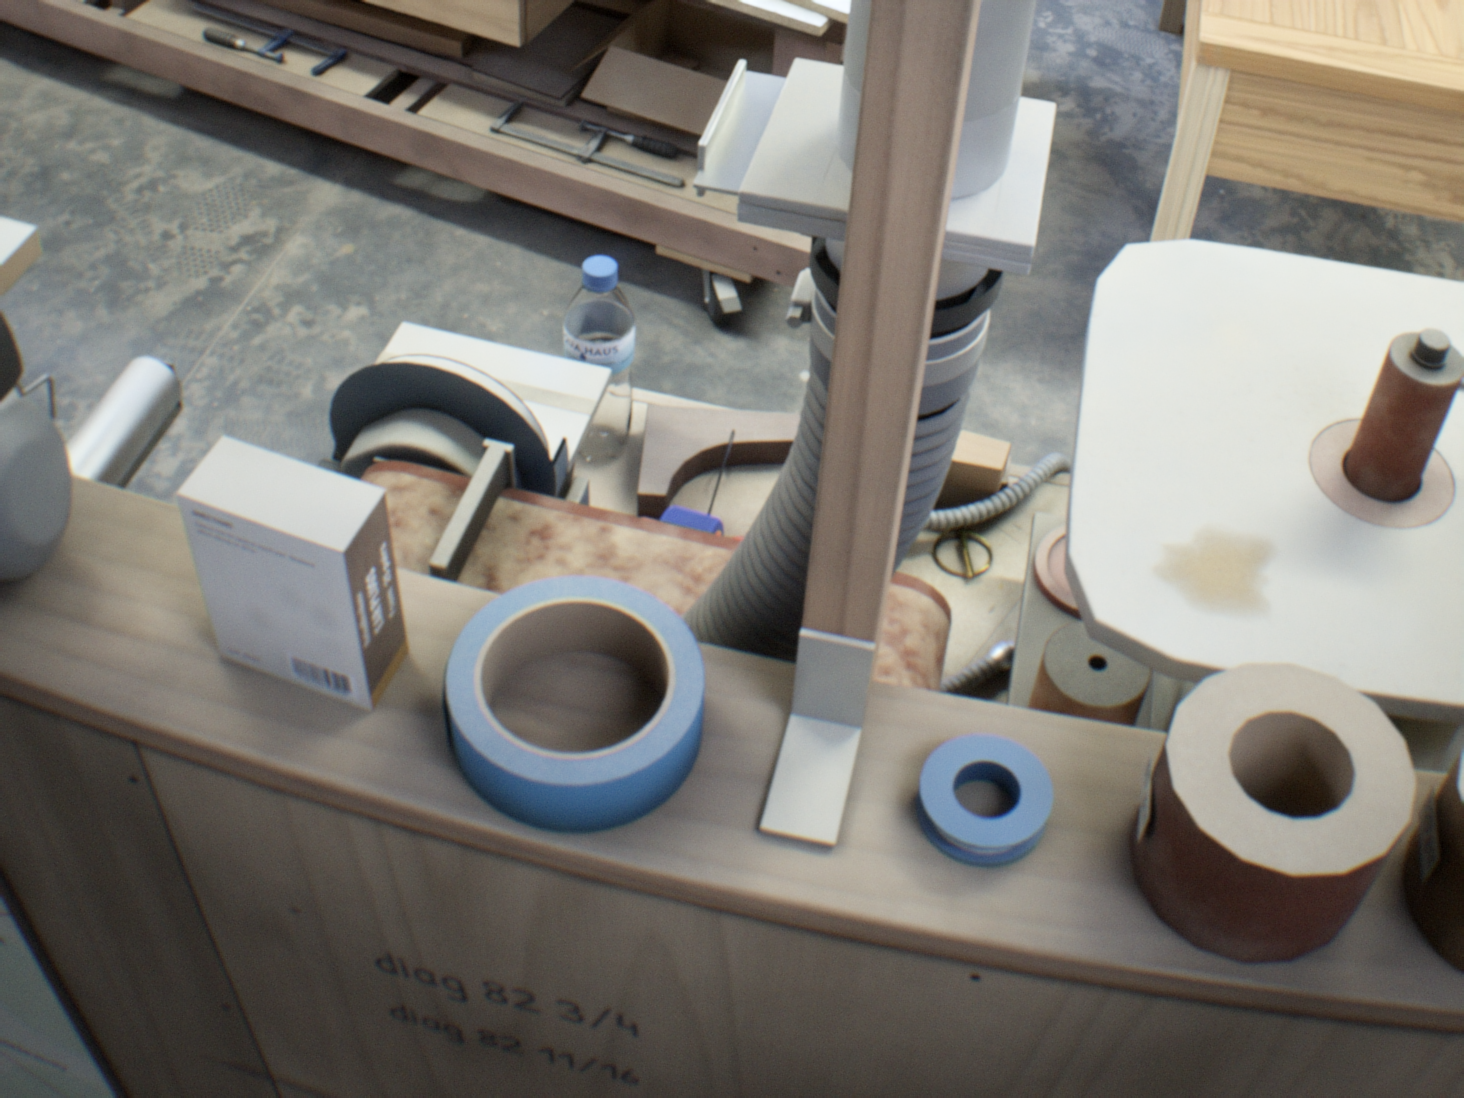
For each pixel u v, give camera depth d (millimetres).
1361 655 868
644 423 1440
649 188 2758
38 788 670
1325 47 2350
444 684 598
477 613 628
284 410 2526
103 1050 853
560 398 1175
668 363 2726
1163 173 3354
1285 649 870
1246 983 543
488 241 2964
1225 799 542
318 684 618
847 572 589
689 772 609
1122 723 1023
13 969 802
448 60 3082
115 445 1348
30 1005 830
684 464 1363
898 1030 618
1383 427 959
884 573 586
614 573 978
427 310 2779
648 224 2748
